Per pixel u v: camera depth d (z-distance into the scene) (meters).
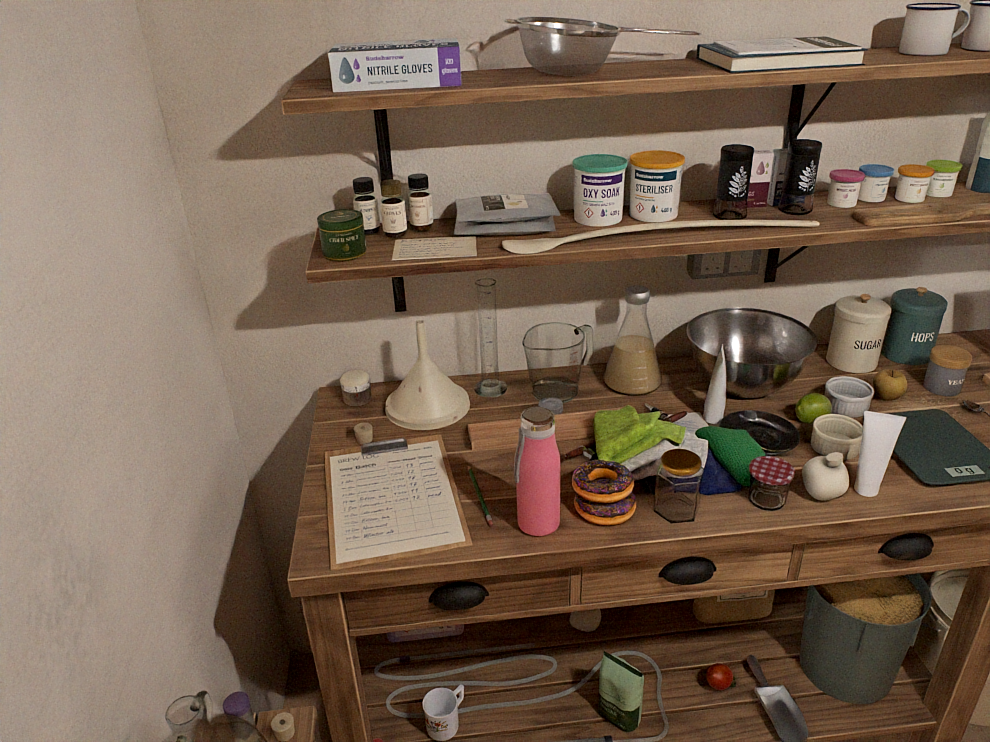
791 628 1.899
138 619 1.127
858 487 1.344
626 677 1.612
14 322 0.858
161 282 1.351
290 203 1.538
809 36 1.491
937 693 1.654
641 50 1.470
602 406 1.624
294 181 1.518
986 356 1.746
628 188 1.599
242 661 1.657
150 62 1.388
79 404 0.998
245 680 1.668
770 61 1.319
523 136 1.524
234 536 1.679
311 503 1.381
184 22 1.363
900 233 1.443
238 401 1.741
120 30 1.259
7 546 0.807
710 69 1.355
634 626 1.922
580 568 1.331
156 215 1.355
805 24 1.479
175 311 1.414
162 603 1.226
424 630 1.884
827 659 1.686
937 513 1.304
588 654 1.853
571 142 1.540
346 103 1.262
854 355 1.683
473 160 1.536
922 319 1.667
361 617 1.330
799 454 1.454
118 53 1.241
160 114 1.425
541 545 1.265
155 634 1.187
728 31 1.470
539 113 1.506
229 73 1.411
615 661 1.636
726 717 1.693
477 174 1.551
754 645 1.858
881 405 1.588
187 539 1.372
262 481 1.854
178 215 1.480
